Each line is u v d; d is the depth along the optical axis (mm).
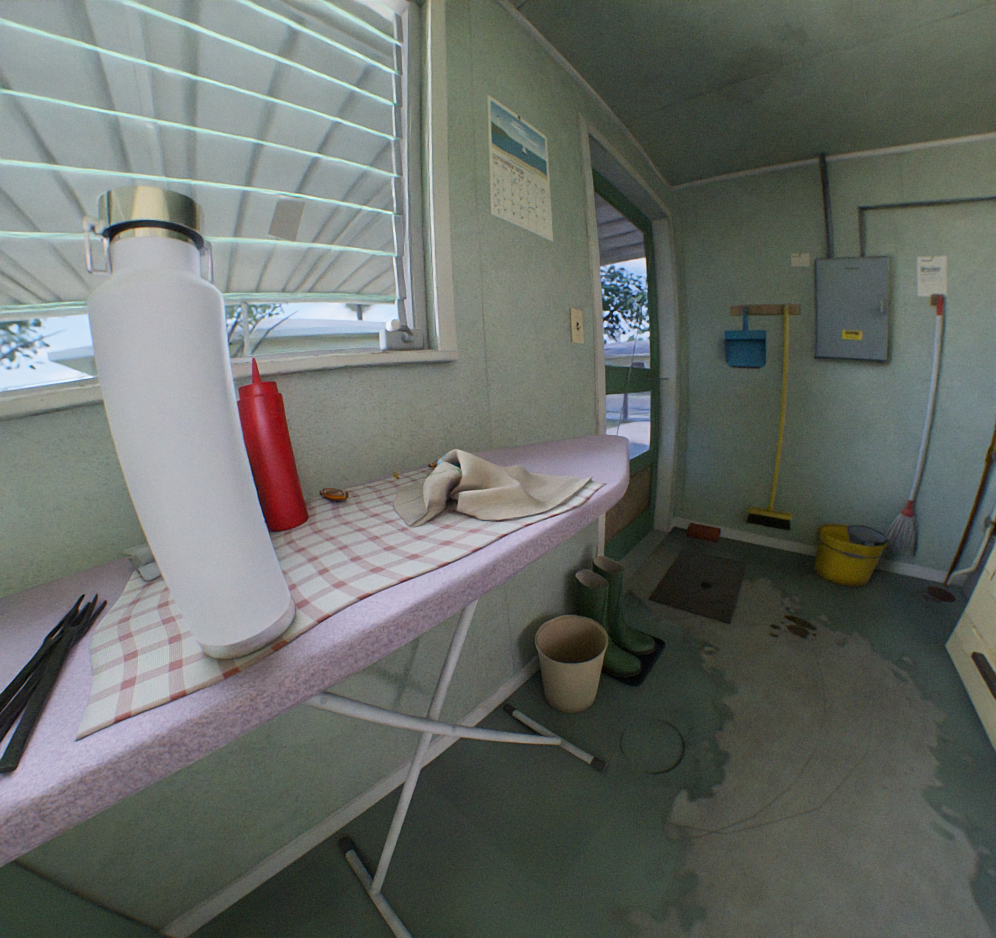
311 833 513
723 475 1955
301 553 296
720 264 1604
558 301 950
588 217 988
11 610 151
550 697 976
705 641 1198
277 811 467
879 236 1016
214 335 135
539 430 972
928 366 1041
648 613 1421
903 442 1206
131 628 162
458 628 557
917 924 238
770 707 841
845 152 950
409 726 407
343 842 527
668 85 827
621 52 701
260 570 170
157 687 122
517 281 810
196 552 135
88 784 69
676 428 1974
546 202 835
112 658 132
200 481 134
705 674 1037
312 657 169
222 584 146
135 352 100
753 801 580
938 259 873
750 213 1390
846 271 1118
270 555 183
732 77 731
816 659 971
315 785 540
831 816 480
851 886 336
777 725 772
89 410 253
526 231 800
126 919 215
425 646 760
